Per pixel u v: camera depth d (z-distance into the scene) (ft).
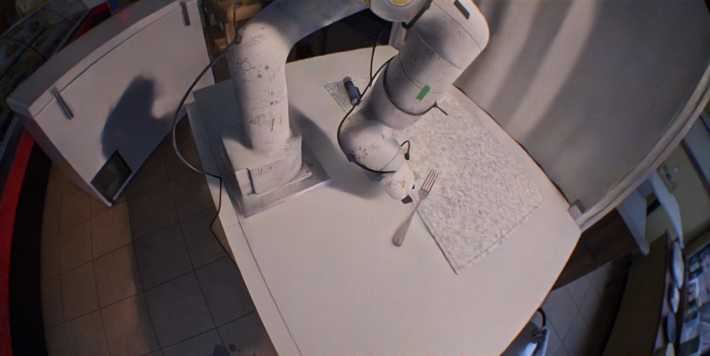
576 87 1.226
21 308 2.522
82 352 2.876
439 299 1.241
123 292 3.634
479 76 2.122
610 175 1.120
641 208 1.144
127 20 3.958
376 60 2.680
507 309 1.158
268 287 1.305
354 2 1.044
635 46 0.568
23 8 4.774
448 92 2.358
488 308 1.179
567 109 1.379
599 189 1.252
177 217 4.532
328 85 2.316
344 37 8.980
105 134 4.039
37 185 4.354
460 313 1.183
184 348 3.219
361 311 1.228
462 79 2.373
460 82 2.414
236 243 1.455
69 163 3.409
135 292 3.660
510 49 1.675
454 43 0.724
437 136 1.956
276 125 1.314
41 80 2.832
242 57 0.966
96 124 3.761
